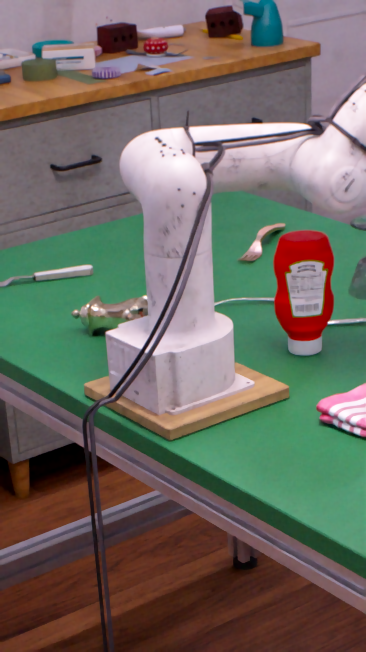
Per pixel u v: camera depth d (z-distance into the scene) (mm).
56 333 1967
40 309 2054
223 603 2757
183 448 1632
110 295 2093
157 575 2860
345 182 1650
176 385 1666
